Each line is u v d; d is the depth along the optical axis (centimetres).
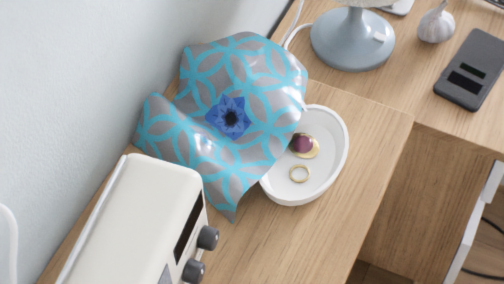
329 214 74.7
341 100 83.3
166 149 76.4
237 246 72.8
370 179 77.0
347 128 80.9
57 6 59.0
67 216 73.0
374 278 148.7
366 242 132.2
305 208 75.1
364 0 92.7
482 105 102.9
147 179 63.2
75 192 72.9
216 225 74.2
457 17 113.3
